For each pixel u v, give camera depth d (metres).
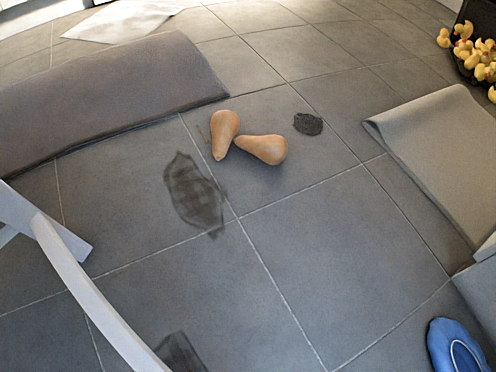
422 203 0.605
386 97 0.811
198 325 0.448
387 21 1.174
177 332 0.439
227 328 0.448
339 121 0.729
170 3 1.112
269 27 1.003
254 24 1.010
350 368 0.417
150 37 0.908
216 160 0.624
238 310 0.466
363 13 1.192
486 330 0.438
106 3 1.132
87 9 1.100
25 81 0.769
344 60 0.907
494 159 0.704
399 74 0.898
